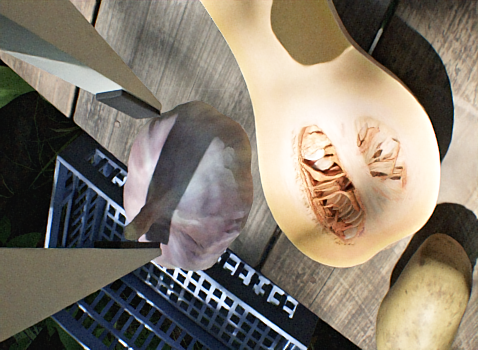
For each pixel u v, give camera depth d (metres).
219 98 0.400
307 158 0.332
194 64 0.397
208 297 1.037
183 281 1.059
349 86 0.299
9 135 1.763
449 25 0.308
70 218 0.910
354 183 0.322
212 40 0.383
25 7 0.111
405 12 0.318
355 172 0.318
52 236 0.863
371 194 0.320
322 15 0.288
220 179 0.185
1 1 0.102
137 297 1.795
